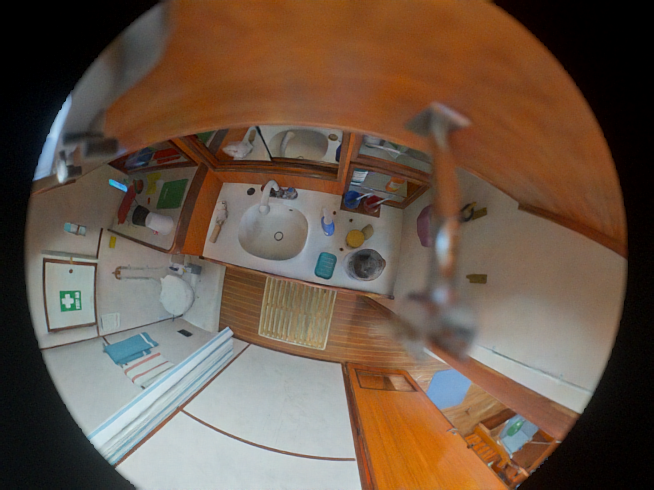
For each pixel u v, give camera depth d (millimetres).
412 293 84
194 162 551
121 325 644
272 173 623
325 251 738
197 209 635
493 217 234
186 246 608
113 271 612
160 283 1106
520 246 165
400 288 651
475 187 288
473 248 290
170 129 136
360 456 421
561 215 82
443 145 73
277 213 874
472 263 288
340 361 1467
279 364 1222
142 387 354
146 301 953
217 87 70
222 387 734
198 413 458
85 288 319
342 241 743
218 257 734
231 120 150
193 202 584
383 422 664
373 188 668
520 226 166
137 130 96
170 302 1030
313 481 271
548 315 91
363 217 755
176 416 364
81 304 273
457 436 442
